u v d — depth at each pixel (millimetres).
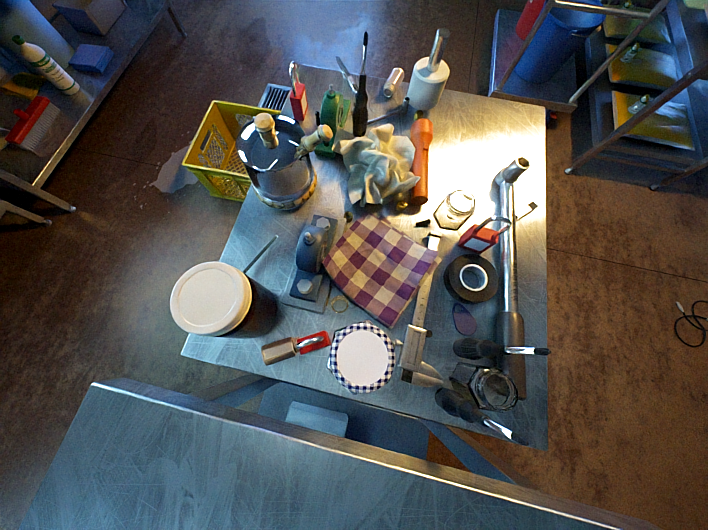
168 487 229
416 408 321
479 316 356
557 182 1393
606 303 1188
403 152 429
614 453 1004
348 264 367
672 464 993
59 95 1305
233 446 239
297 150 320
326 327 351
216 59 1675
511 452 1003
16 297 1182
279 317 355
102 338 1128
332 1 1868
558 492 964
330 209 408
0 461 985
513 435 186
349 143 387
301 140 302
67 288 1197
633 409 1052
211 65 1658
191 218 1314
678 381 1086
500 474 379
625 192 1375
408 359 329
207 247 1264
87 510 224
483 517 223
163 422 245
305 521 222
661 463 994
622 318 1167
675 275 1231
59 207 1275
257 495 228
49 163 1179
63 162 1417
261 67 1654
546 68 1291
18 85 1300
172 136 1477
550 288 1209
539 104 1358
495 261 382
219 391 425
